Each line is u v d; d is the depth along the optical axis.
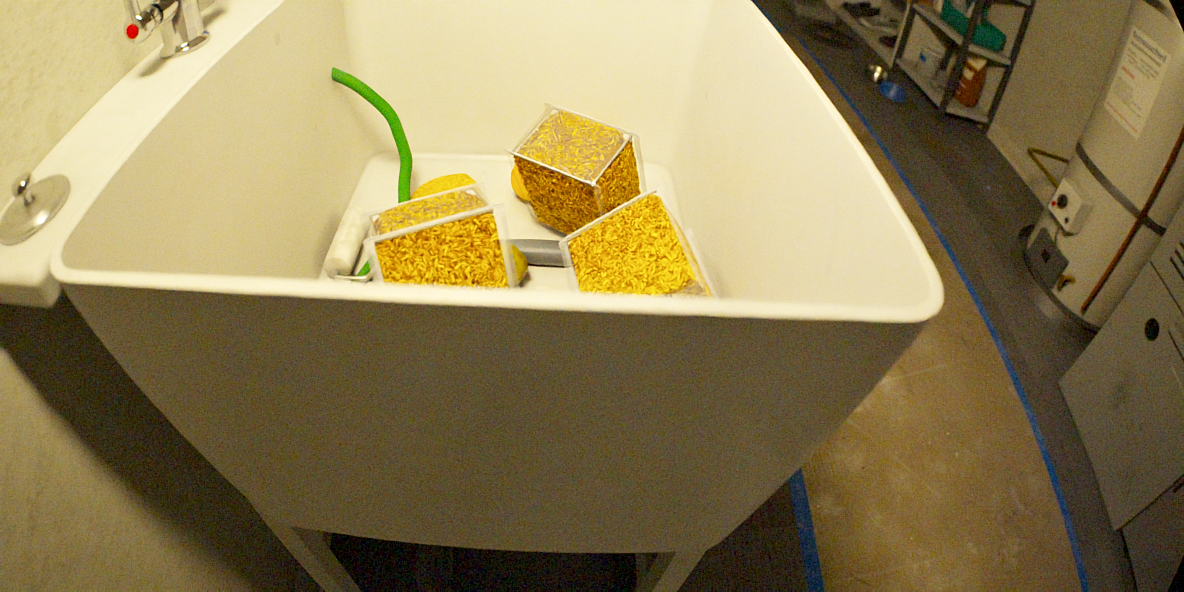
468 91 0.780
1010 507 1.068
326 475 0.374
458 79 0.767
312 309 0.238
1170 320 0.865
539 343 0.254
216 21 0.469
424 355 0.261
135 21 0.335
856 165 0.346
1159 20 0.847
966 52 2.168
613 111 0.804
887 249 0.309
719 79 0.640
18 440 0.280
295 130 0.572
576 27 0.720
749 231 0.533
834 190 0.376
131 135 0.317
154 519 0.470
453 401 0.291
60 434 0.337
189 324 0.247
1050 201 1.581
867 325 0.246
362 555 0.972
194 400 0.305
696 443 0.327
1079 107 1.761
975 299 1.572
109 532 0.387
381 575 0.950
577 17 0.711
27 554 0.264
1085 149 1.333
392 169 0.819
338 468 0.363
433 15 0.703
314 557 0.573
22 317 0.296
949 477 1.137
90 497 0.367
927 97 2.682
